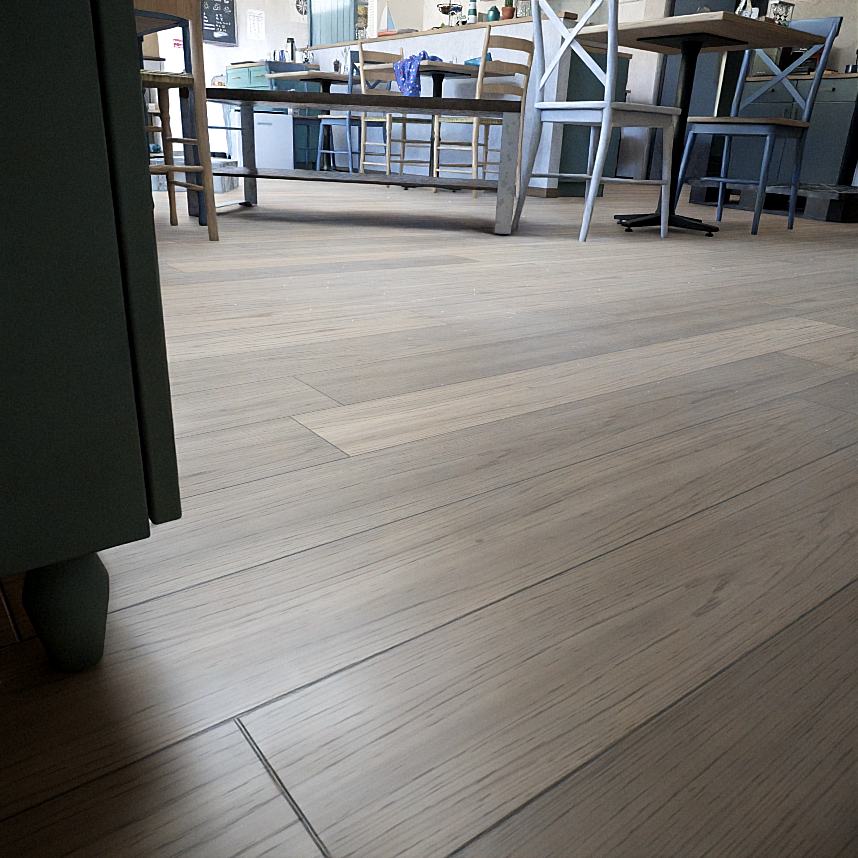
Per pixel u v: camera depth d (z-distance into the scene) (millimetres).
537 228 2889
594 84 4642
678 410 914
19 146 306
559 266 1985
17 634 457
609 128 2450
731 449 800
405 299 1478
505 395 938
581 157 4778
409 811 350
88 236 333
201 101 2026
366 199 3881
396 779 367
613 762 383
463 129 5129
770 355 1190
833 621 510
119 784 356
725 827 349
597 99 4699
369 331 1219
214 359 1029
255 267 1752
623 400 941
